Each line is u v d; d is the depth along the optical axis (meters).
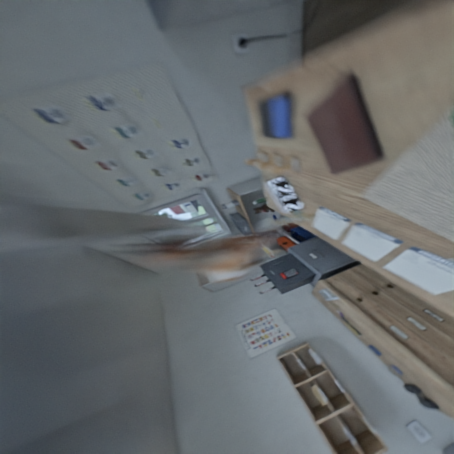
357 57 0.215
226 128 1.220
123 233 0.080
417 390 0.973
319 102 0.284
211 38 0.854
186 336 1.705
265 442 1.071
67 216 0.065
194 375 1.432
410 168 0.241
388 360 1.113
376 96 0.224
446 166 0.208
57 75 0.778
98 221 0.075
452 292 0.311
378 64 0.203
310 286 1.841
